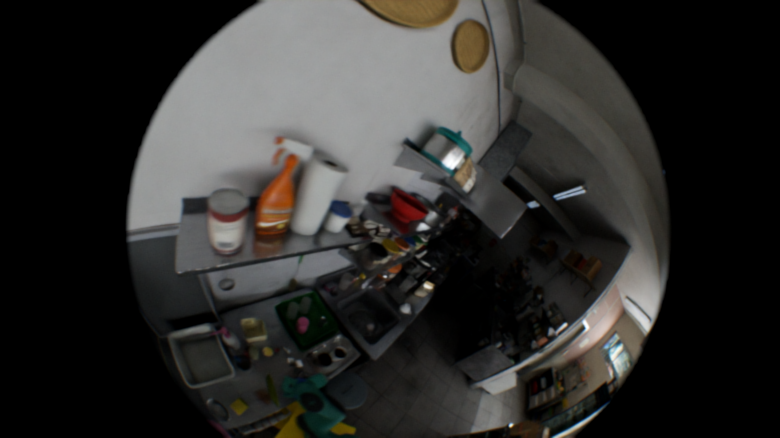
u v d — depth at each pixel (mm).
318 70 264
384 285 1620
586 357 1267
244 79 144
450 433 905
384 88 443
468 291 2973
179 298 199
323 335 840
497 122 1329
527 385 2101
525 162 2285
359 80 366
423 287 1723
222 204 212
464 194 1098
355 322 1352
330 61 260
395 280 1785
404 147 743
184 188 170
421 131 764
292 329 714
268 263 646
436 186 1471
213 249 225
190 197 198
